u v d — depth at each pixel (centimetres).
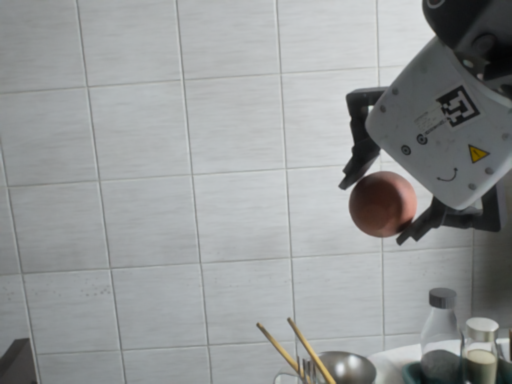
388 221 40.1
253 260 106.7
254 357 110.9
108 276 107.4
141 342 110.3
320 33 97.5
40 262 106.9
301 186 103.4
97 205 104.4
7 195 104.2
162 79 99.3
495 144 30.1
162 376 111.9
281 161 102.4
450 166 33.0
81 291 108.1
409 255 106.2
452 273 106.9
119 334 110.2
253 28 97.4
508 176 102.8
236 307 108.7
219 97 100.0
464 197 33.6
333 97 99.9
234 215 104.6
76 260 106.7
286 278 107.3
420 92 32.0
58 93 100.0
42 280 107.7
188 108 100.4
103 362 111.3
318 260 106.5
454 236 105.3
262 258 106.4
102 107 100.4
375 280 107.3
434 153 33.4
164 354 110.9
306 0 96.3
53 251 106.4
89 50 98.3
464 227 36.2
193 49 98.2
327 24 97.1
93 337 110.2
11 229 105.5
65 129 101.3
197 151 102.1
